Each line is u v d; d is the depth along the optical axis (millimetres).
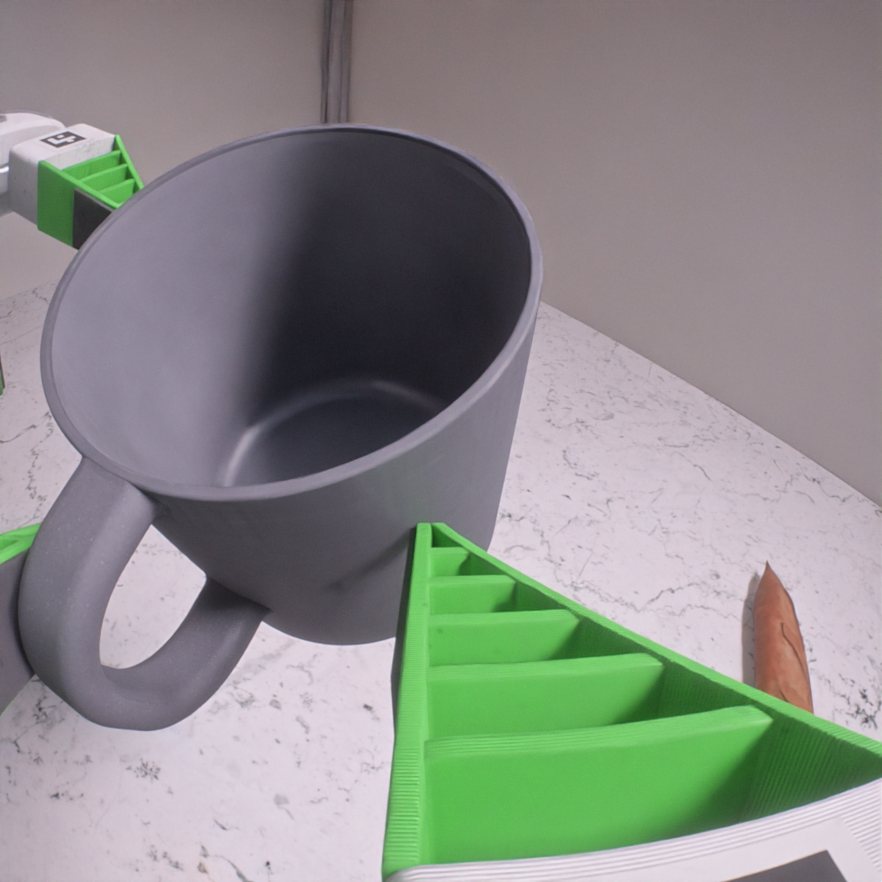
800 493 629
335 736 390
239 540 82
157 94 873
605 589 513
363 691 421
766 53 522
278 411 173
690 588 517
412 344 160
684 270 732
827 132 513
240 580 102
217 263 131
